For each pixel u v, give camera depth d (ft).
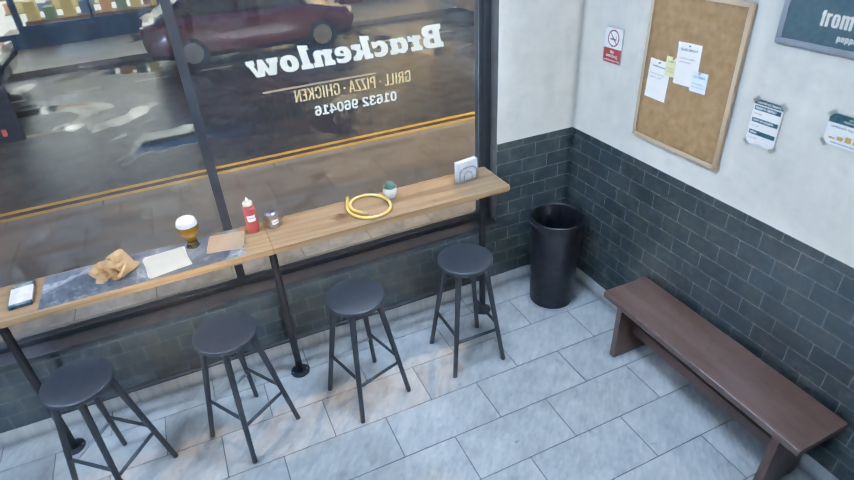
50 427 10.684
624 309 10.654
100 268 9.040
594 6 10.851
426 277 12.848
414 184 11.292
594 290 13.374
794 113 7.766
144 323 10.433
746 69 8.262
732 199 9.108
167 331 10.770
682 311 10.464
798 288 8.422
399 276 12.504
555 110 12.086
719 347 9.612
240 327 9.346
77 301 8.561
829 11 6.951
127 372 10.833
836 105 7.215
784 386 8.793
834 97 7.211
